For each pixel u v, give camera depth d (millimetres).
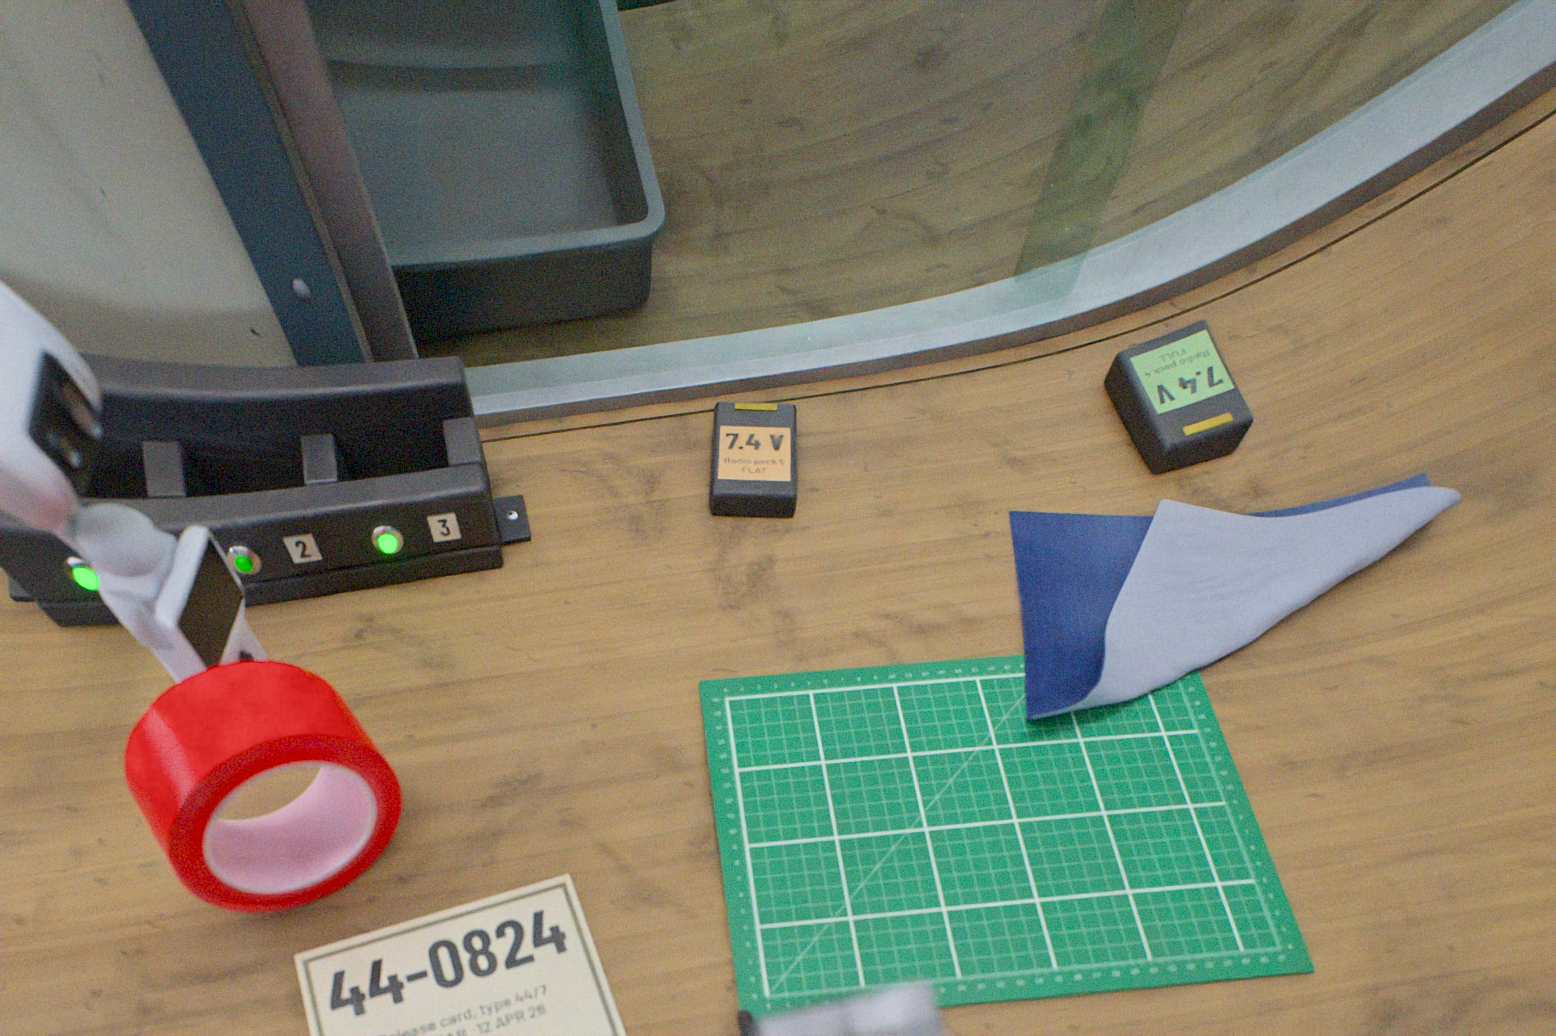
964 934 463
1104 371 627
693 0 742
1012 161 694
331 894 473
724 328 646
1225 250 639
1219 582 549
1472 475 577
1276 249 649
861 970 455
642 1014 449
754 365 617
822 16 737
